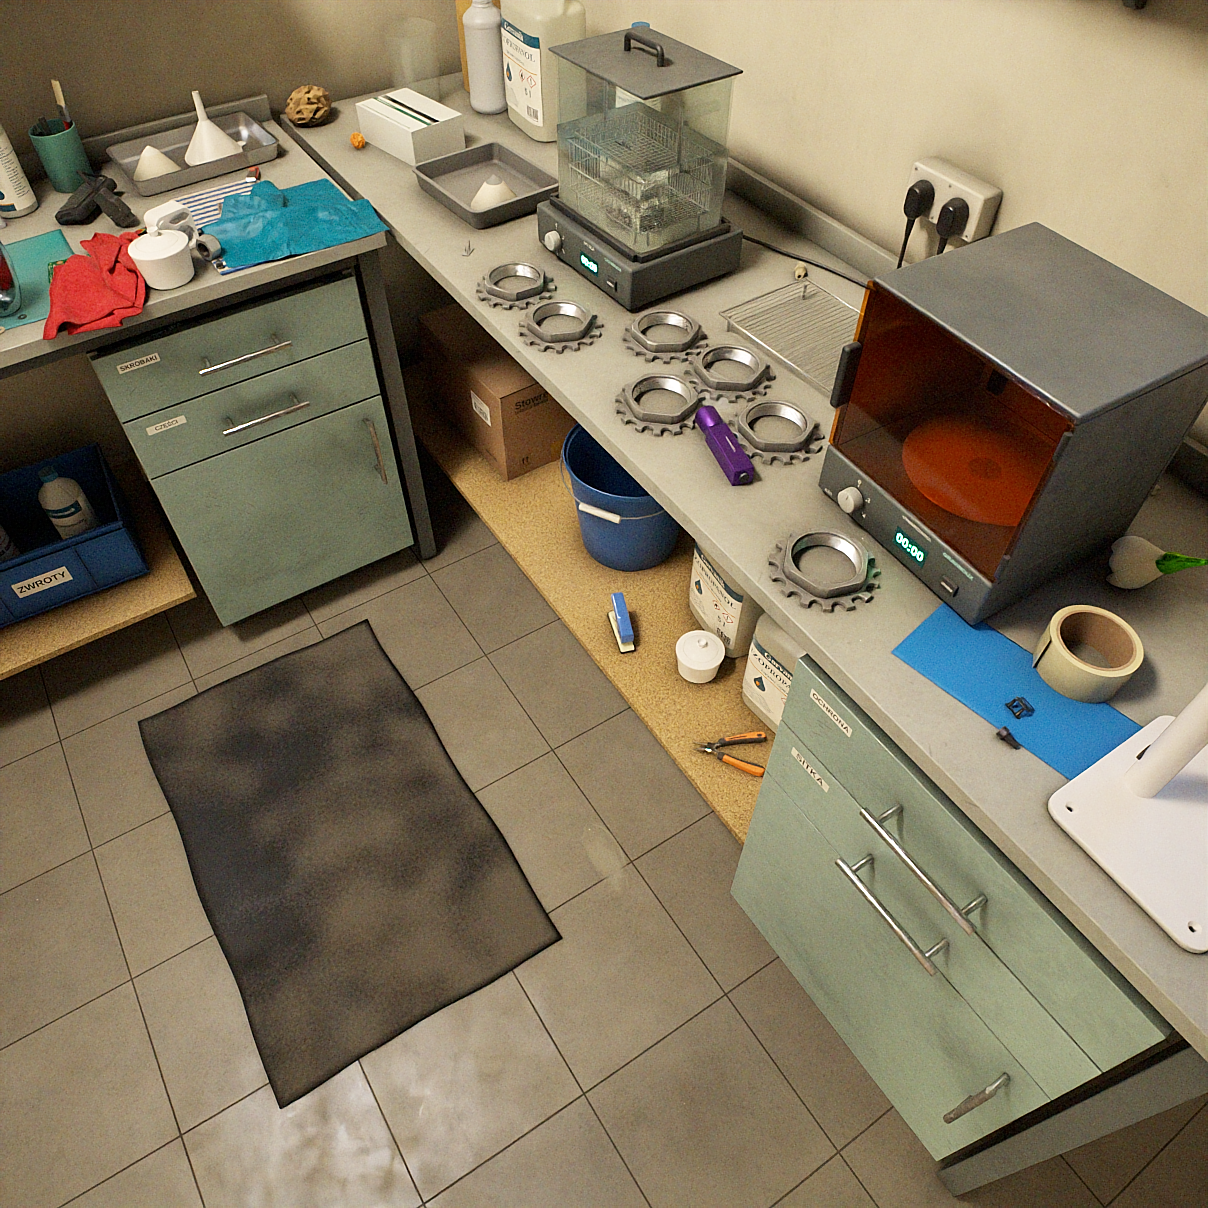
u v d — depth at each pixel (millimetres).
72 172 1687
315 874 1733
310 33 1881
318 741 1926
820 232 1536
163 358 1539
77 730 1950
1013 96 1174
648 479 1173
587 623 1899
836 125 1450
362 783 1861
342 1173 1412
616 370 1320
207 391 1625
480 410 2117
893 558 1076
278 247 1540
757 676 1668
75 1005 1576
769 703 1679
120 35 1698
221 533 1848
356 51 1956
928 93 1281
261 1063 1518
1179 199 1052
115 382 1519
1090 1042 891
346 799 1837
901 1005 1221
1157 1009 764
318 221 1592
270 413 1728
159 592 1960
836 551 1084
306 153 1989
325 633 2123
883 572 1061
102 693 2014
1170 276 1100
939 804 949
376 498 2020
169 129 1823
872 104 1372
